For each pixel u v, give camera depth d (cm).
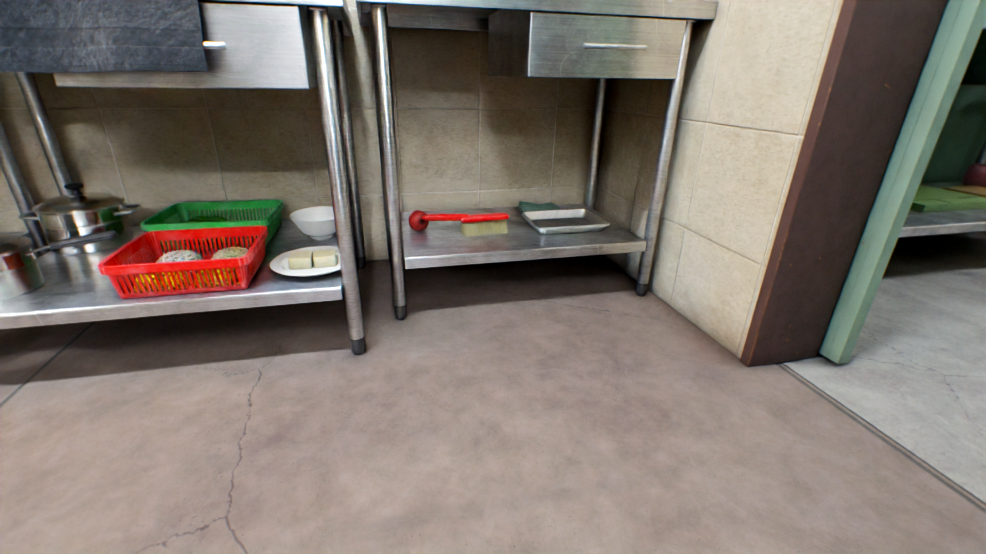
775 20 100.9
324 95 92.5
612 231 153.2
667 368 115.5
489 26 145.8
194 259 116.5
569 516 76.0
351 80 153.2
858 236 107.0
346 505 77.3
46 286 107.4
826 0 89.5
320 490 80.0
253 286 109.2
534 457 87.7
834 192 100.0
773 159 104.5
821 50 91.4
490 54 147.4
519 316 139.6
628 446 90.7
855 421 98.7
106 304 99.6
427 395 104.3
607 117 176.4
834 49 88.0
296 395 103.6
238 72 85.4
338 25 138.8
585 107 175.4
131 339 124.2
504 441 91.4
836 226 104.1
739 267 117.2
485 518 75.4
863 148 97.1
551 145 178.3
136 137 145.5
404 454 87.9
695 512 77.1
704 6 116.1
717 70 119.1
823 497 80.2
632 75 119.5
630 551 70.5
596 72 117.0
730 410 101.1
